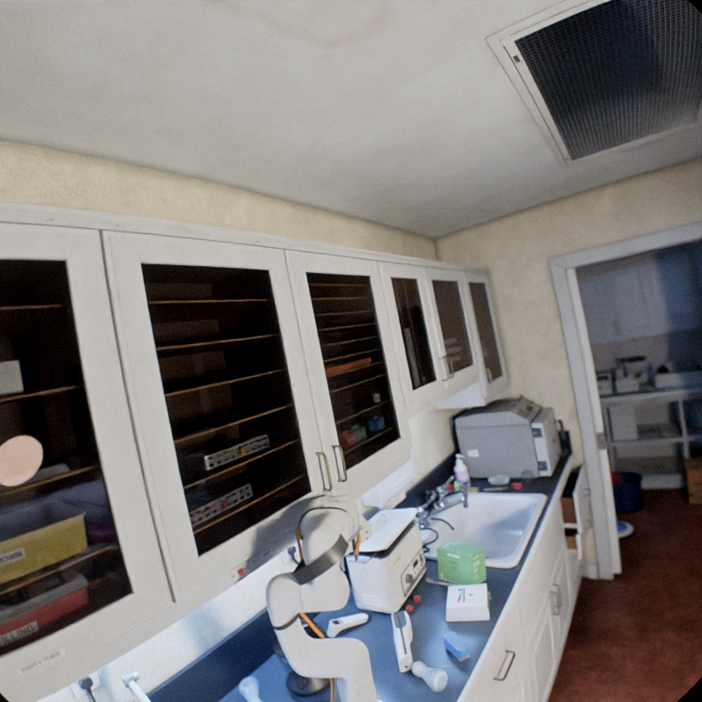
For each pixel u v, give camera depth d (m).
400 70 0.990
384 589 1.365
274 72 0.913
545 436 2.238
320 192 1.701
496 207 2.422
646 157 1.906
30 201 0.935
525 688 1.351
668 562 2.434
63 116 0.879
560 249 2.483
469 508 2.218
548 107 1.294
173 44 0.756
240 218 1.493
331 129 1.222
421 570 1.559
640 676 1.634
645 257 3.578
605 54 1.020
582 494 2.248
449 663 1.086
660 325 3.547
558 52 0.993
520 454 2.319
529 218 2.567
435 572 1.582
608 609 2.190
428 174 1.724
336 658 0.830
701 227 2.023
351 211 2.014
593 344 3.919
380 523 1.561
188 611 0.788
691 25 0.858
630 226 2.245
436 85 1.081
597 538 2.486
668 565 2.404
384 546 1.363
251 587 1.268
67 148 1.007
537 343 2.621
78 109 0.871
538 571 1.637
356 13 0.773
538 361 2.628
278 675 1.159
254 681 1.145
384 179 1.692
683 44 0.961
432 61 0.972
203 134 1.107
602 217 2.326
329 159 1.419
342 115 1.156
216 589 0.848
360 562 1.352
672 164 2.066
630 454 4.048
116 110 0.913
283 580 0.815
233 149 1.224
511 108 1.267
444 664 1.086
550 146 1.616
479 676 1.022
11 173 0.903
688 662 1.576
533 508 2.011
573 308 2.477
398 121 1.245
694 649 1.643
